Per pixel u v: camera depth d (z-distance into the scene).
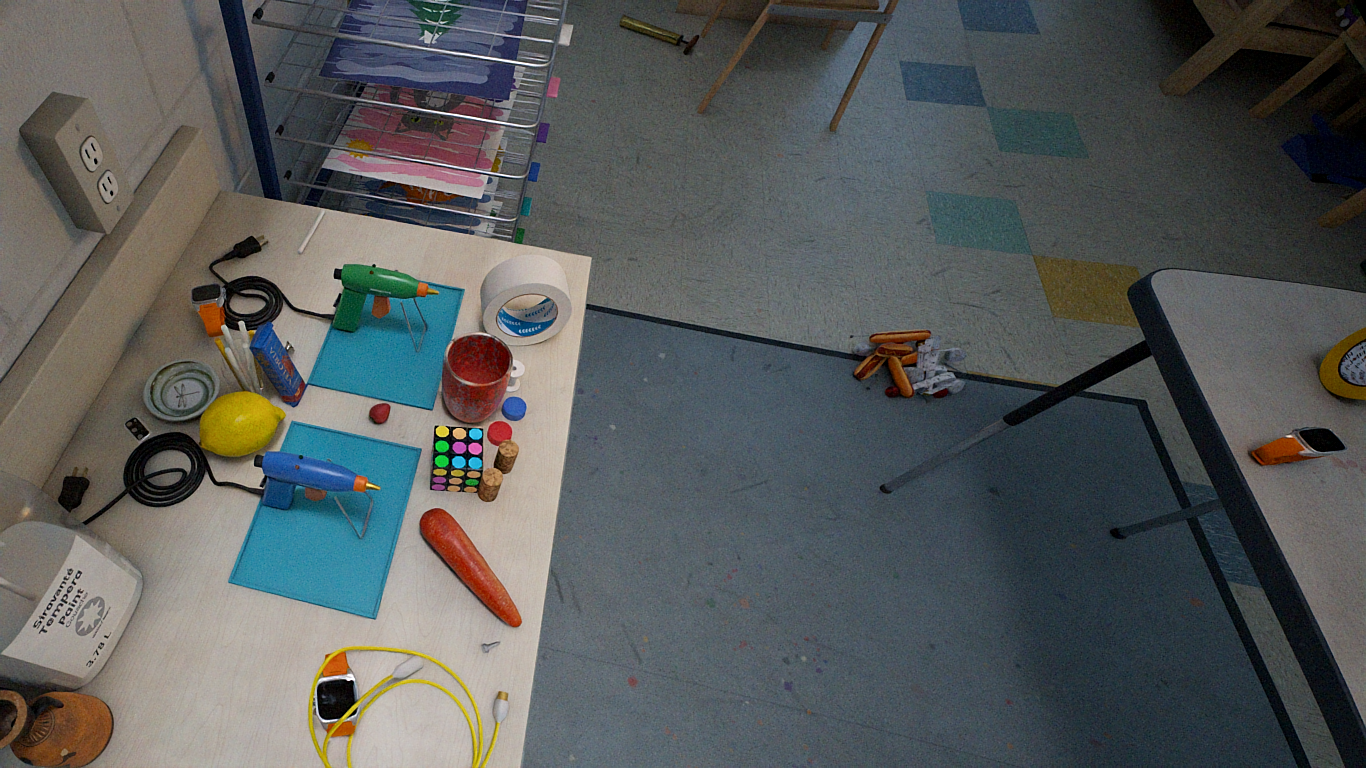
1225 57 2.417
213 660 0.596
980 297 2.029
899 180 2.312
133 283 0.762
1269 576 0.852
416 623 0.618
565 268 0.863
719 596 1.525
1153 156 2.366
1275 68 2.629
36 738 0.486
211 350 0.780
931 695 1.422
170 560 0.645
